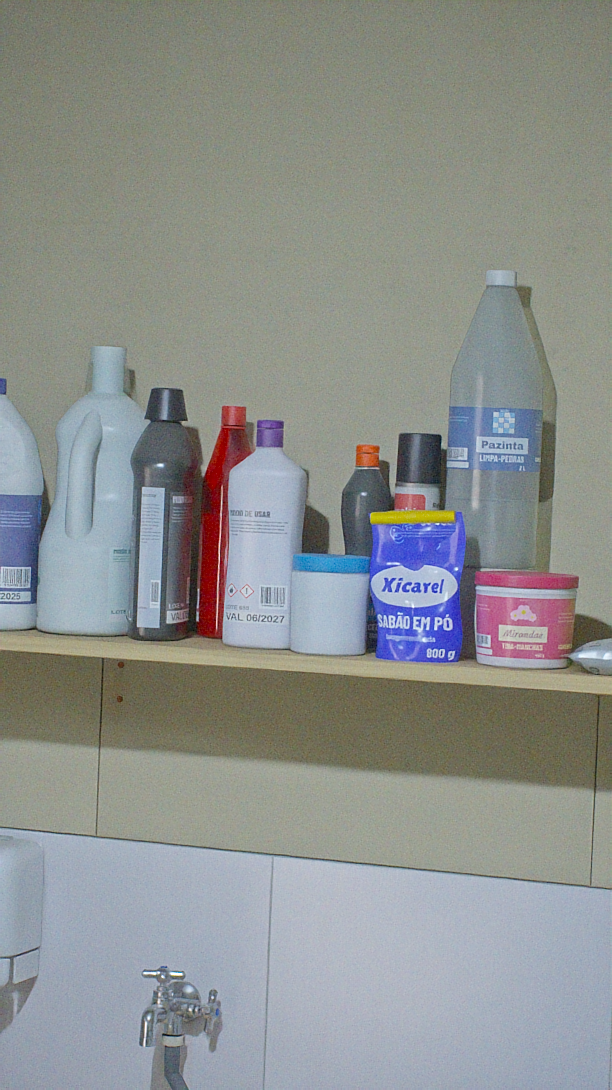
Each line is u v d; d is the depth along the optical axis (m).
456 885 3.220
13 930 3.349
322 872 3.284
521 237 3.183
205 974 3.344
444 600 3.013
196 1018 3.350
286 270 3.295
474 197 3.204
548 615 2.957
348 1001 3.274
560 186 3.163
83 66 3.391
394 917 3.250
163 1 3.348
